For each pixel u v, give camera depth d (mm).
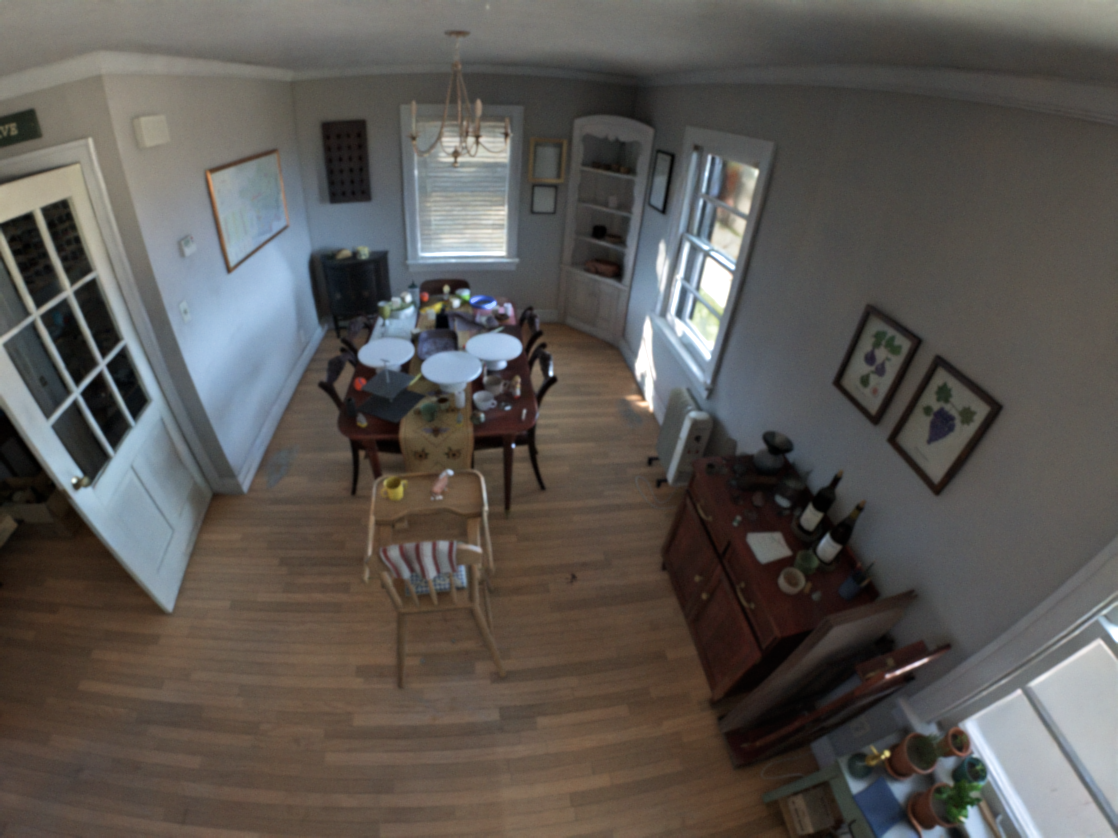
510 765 1562
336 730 1583
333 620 1992
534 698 1802
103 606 1775
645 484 2920
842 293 1552
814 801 1246
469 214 3924
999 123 814
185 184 1818
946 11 556
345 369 3751
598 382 3844
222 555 2177
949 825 795
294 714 1602
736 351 2368
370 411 2079
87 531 2110
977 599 990
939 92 956
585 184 3863
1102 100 540
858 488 1519
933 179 1068
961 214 998
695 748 1637
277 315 3146
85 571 1903
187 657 1691
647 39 1604
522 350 2649
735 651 1559
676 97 2720
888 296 1329
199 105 1804
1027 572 847
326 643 1892
